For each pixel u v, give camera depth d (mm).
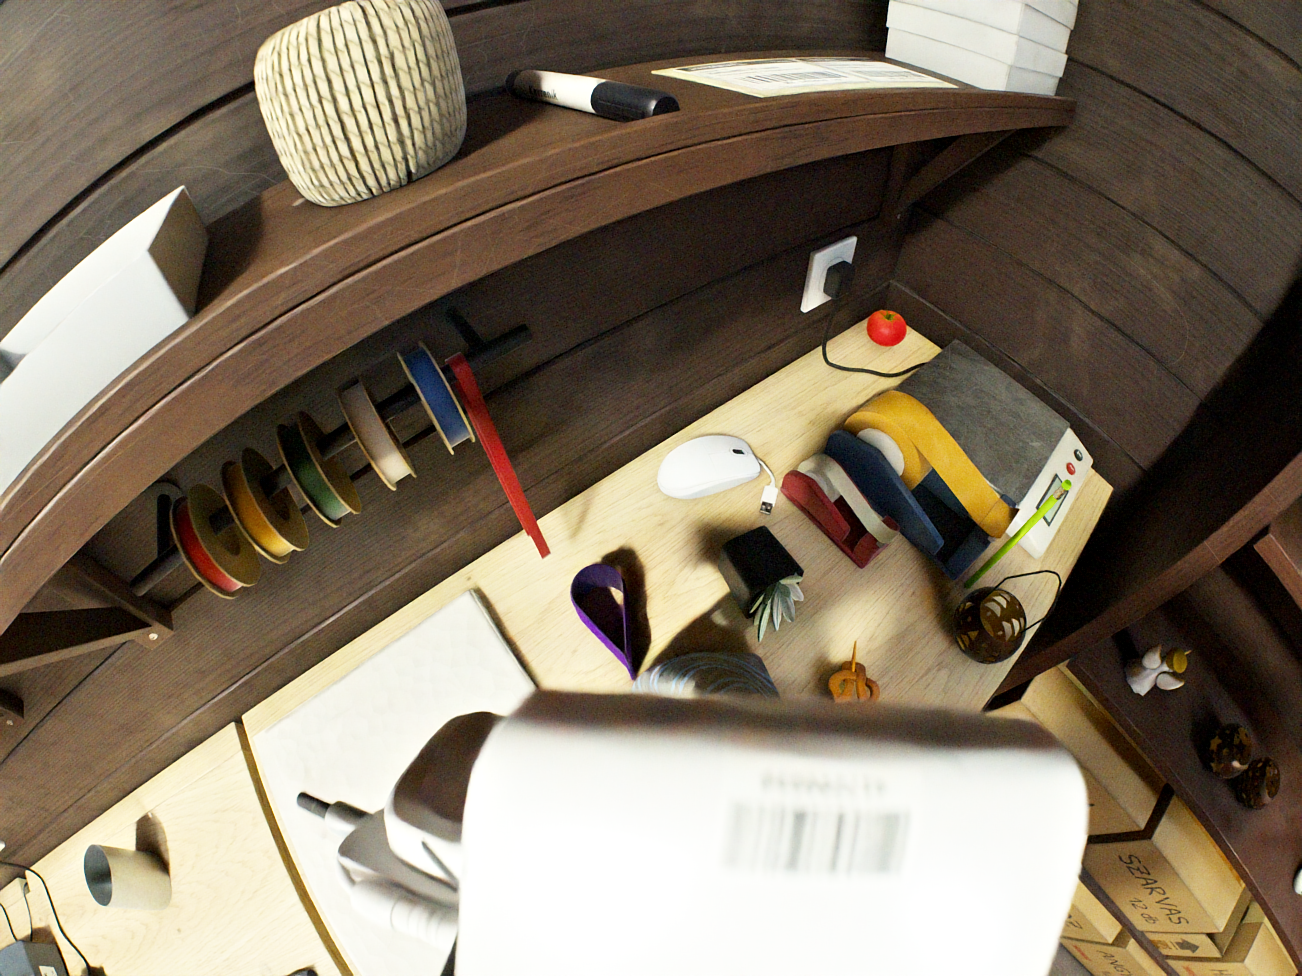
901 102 192
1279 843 223
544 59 231
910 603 467
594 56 246
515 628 468
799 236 496
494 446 331
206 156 151
